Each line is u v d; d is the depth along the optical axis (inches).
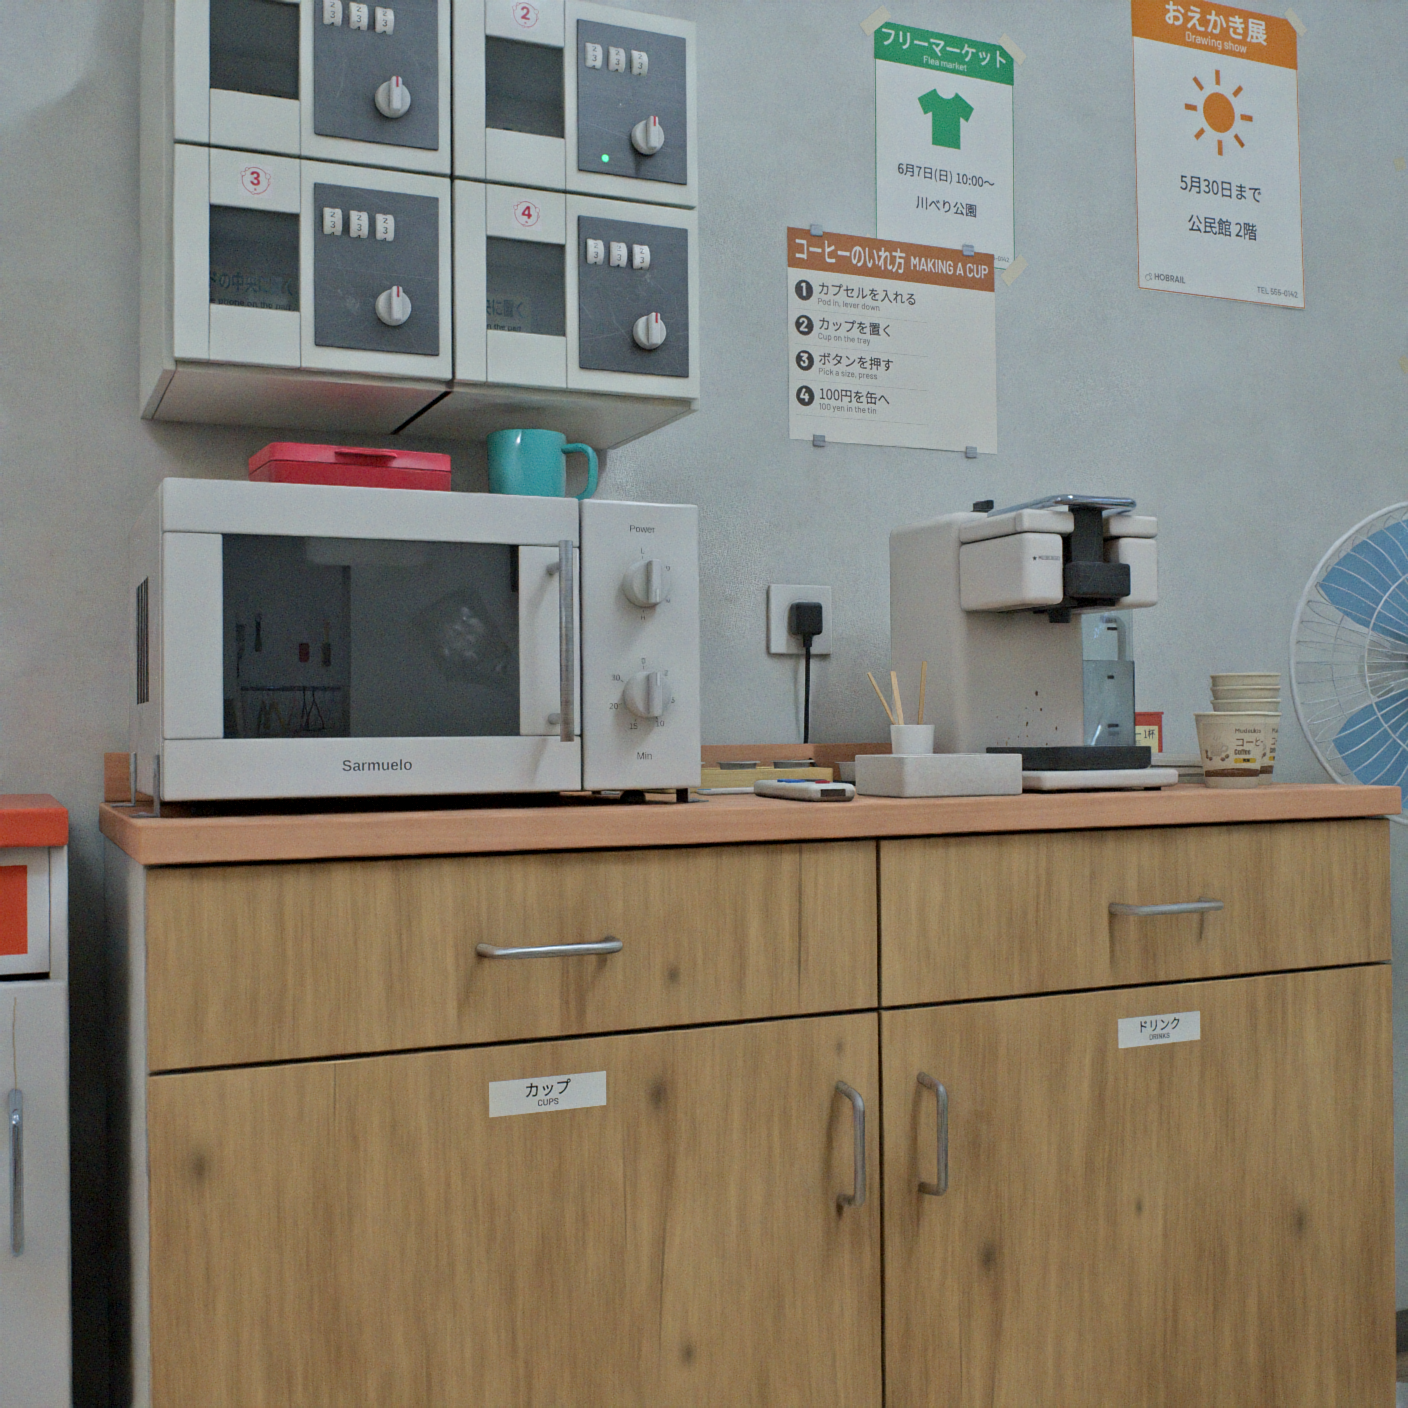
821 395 78.02
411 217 59.03
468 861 51.06
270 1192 48.36
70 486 64.21
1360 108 92.90
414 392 60.47
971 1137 58.42
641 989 53.34
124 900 54.29
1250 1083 63.74
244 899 48.24
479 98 60.30
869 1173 56.68
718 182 76.09
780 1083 55.34
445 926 50.71
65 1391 49.17
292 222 64.17
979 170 82.04
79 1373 63.62
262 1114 48.31
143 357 63.12
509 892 51.58
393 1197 49.86
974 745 68.11
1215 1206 62.91
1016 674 69.04
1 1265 48.52
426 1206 50.27
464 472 70.80
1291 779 89.64
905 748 67.03
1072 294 84.27
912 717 71.20
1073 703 70.22
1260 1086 63.94
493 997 51.29
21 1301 48.72
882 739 79.06
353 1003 49.49
